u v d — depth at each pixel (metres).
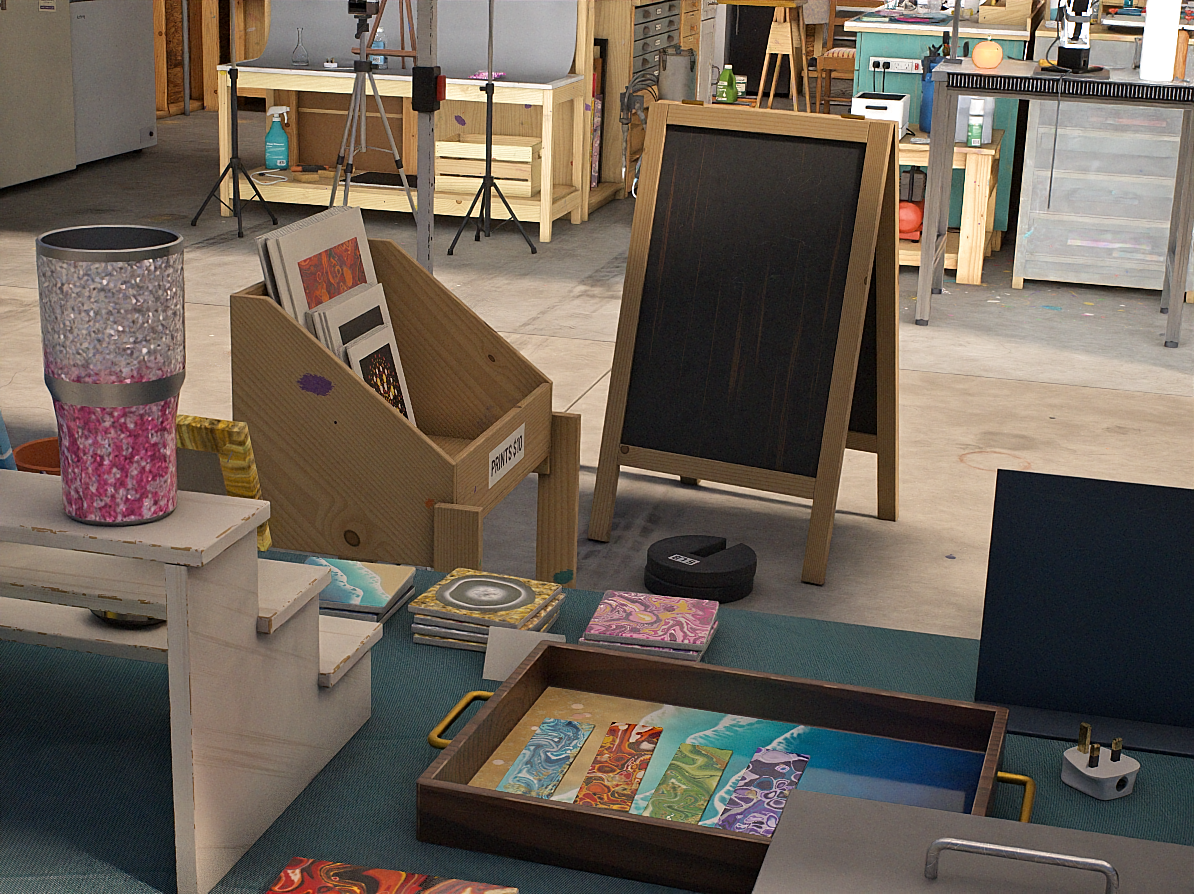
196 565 1.124
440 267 6.953
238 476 1.272
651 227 4.044
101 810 1.307
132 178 8.739
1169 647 1.473
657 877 1.232
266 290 2.446
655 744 1.412
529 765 1.372
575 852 1.245
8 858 1.239
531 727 1.438
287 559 1.800
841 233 3.864
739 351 3.962
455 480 2.362
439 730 1.373
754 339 3.948
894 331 4.068
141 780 1.353
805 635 1.659
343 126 8.265
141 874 1.225
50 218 7.678
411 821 1.308
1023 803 1.291
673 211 4.025
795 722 1.459
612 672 1.494
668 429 4.033
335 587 1.667
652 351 4.048
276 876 1.229
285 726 1.301
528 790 1.334
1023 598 1.493
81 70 8.759
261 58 7.943
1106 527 1.460
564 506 2.811
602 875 1.245
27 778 1.349
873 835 1.121
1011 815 1.344
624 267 7.065
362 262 2.673
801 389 3.903
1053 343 6.090
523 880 1.235
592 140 8.271
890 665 1.600
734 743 1.423
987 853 1.060
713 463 3.981
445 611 1.602
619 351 4.074
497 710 1.396
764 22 12.878
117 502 1.147
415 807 1.328
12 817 1.293
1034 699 1.514
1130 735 1.470
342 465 2.390
